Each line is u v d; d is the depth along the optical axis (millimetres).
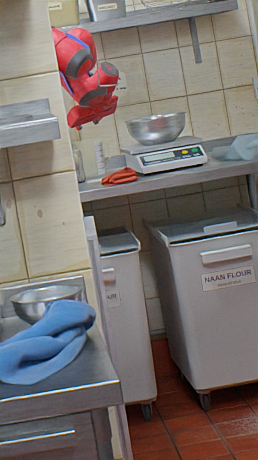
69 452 1733
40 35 2337
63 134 2339
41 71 2338
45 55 2338
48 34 2338
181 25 4792
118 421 3614
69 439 1707
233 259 4138
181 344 4289
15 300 2209
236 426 3996
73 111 4168
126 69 4791
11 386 1784
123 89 4789
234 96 4795
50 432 1717
